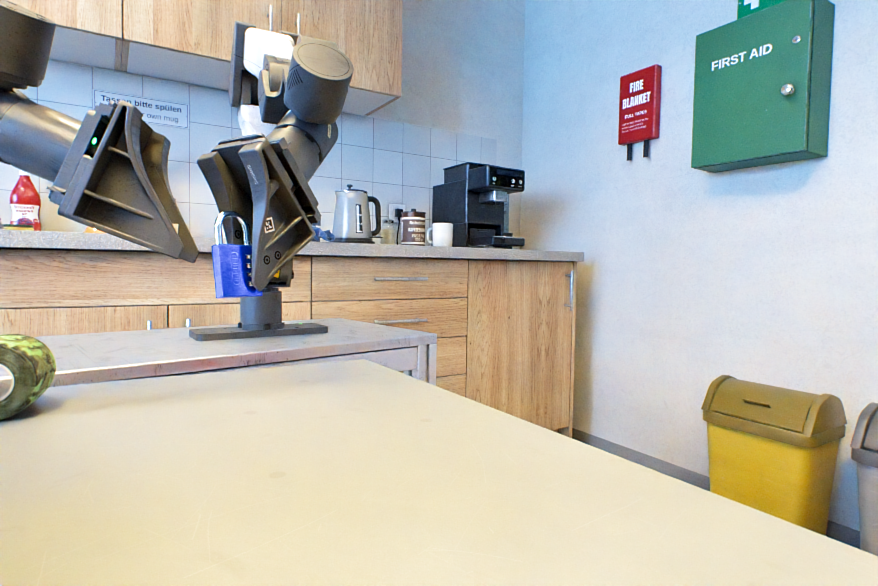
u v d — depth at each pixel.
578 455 0.291
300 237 0.503
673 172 2.067
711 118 1.781
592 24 2.403
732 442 1.597
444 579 0.174
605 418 2.364
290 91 0.494
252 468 0.265
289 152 0.471
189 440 0.305
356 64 1.946
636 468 0.274
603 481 0.256
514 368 2.100
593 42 2.399
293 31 1.818
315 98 0.488
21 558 0.183
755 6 1.797
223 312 1.504
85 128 0.410
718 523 0.216
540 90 2.695
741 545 0.199
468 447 0.301
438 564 0.183
